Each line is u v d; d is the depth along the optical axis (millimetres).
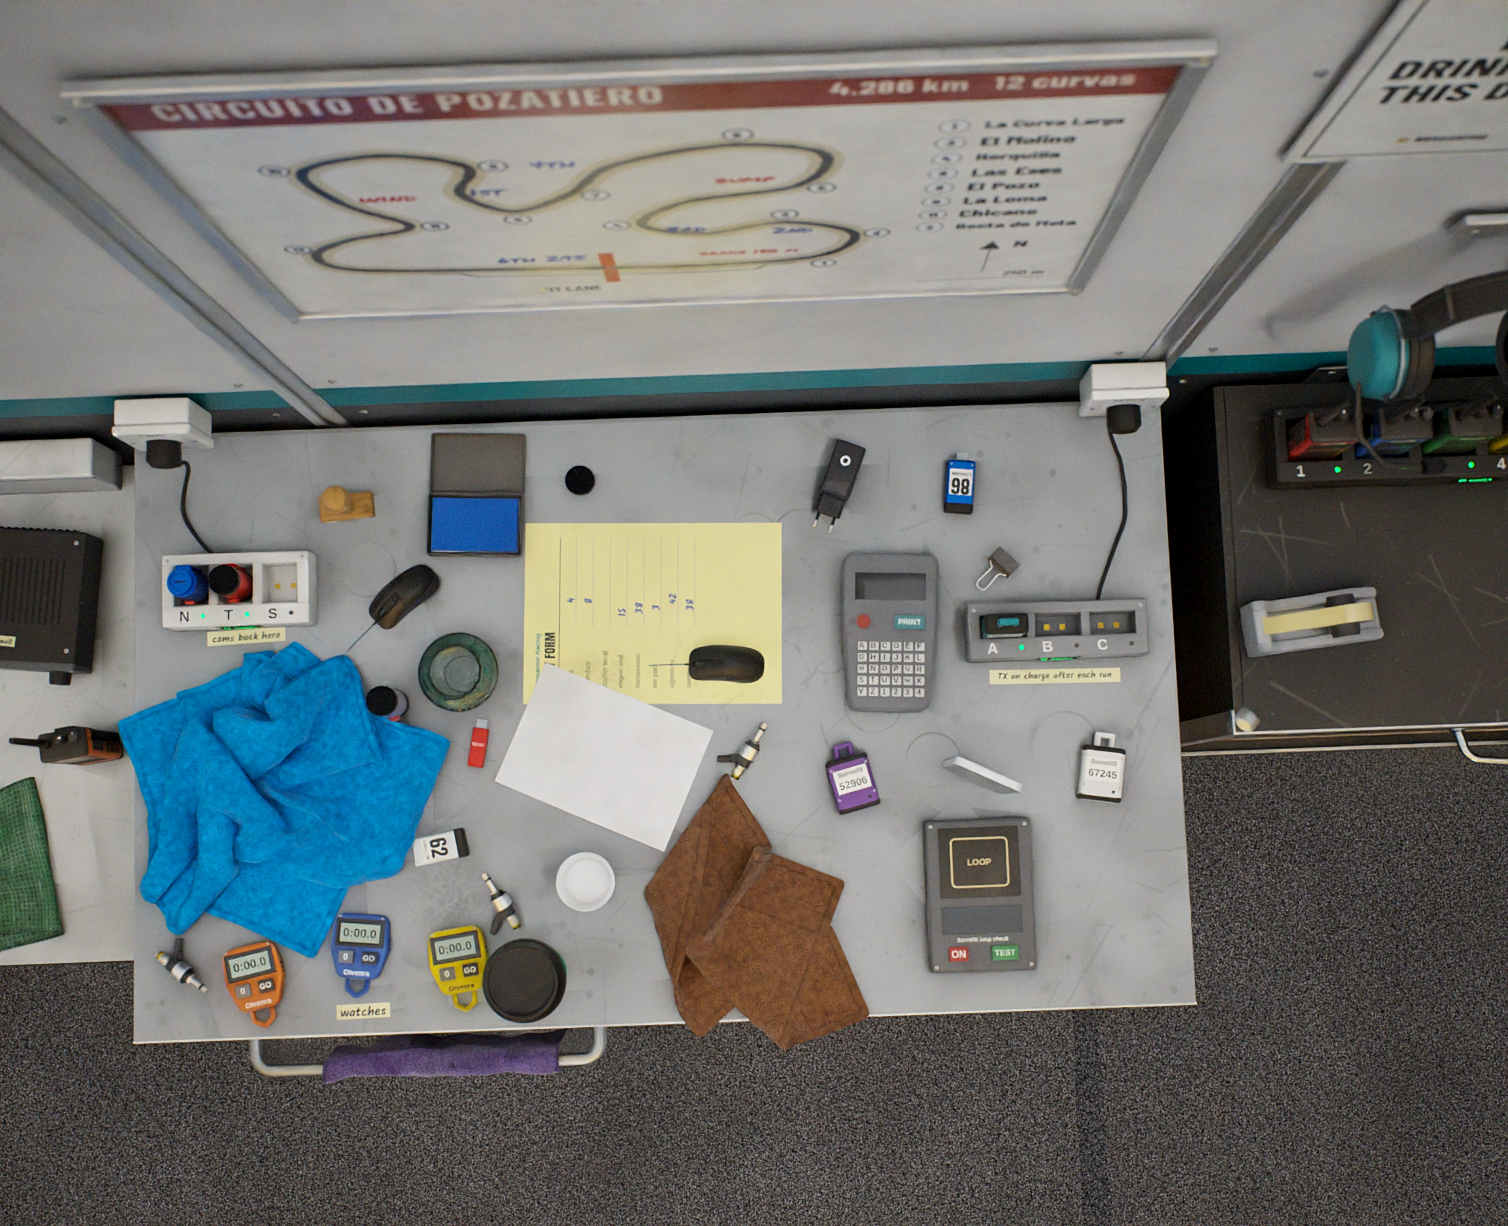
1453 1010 2875
